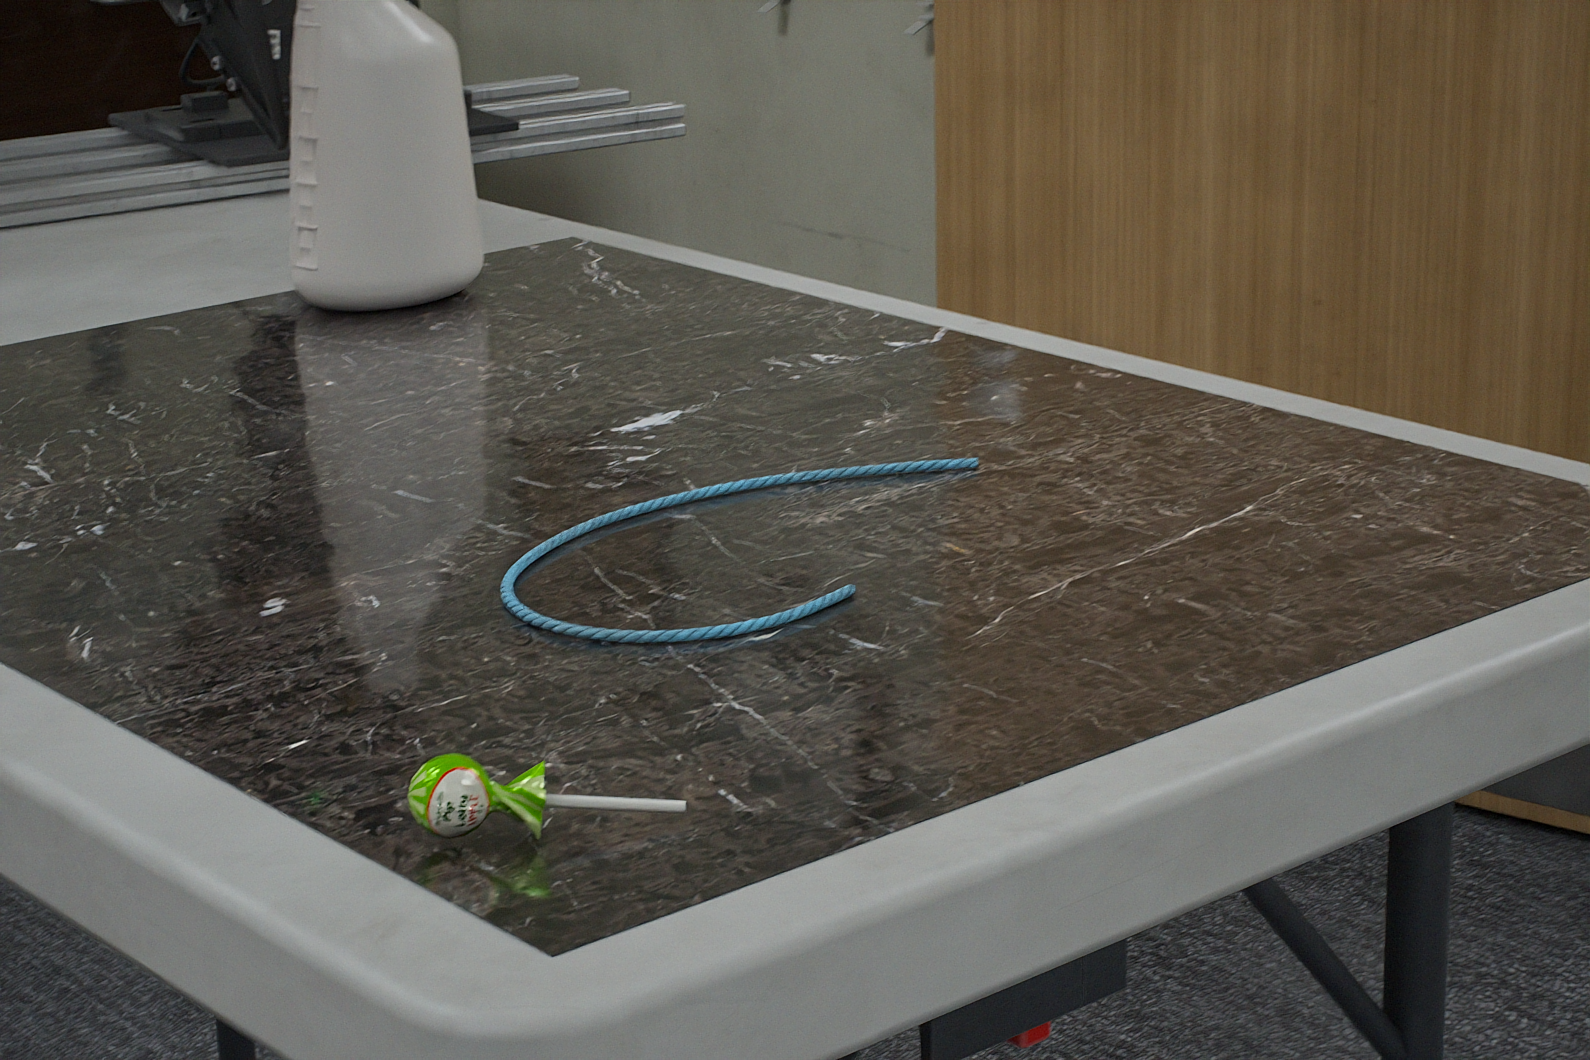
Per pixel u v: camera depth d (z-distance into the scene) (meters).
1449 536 1.128
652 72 3.651
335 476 1.235
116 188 1.745
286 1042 0.841
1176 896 0.920
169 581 1.112
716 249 3.630
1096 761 0.930
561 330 1.459
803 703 0.980
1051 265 2.871
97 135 1.876
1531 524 1.140
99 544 1.156
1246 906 2.582
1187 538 1.133
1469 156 2.586
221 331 1.472
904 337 1.431
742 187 3.568
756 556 1.124
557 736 0.957
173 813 0.907
